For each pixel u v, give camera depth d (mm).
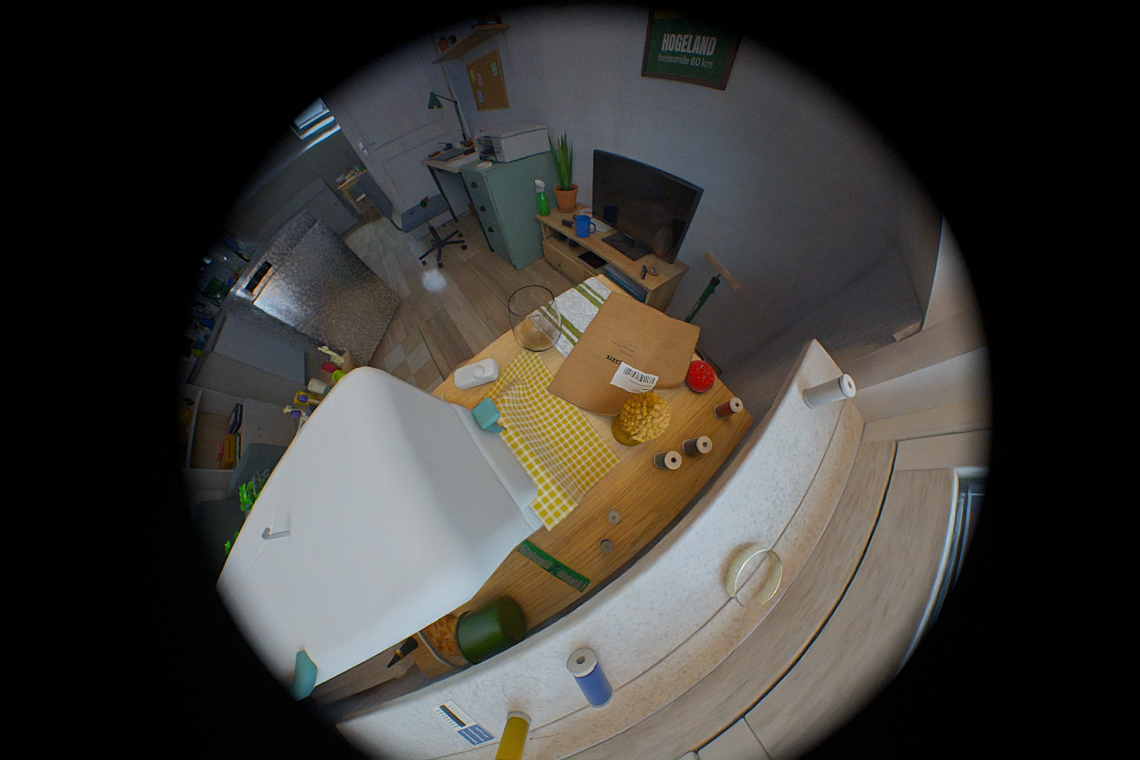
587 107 491
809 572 123
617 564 282
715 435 334
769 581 131
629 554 286
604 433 337
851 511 127
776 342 682
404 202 1241
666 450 328
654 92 325
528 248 1296
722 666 108
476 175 729
